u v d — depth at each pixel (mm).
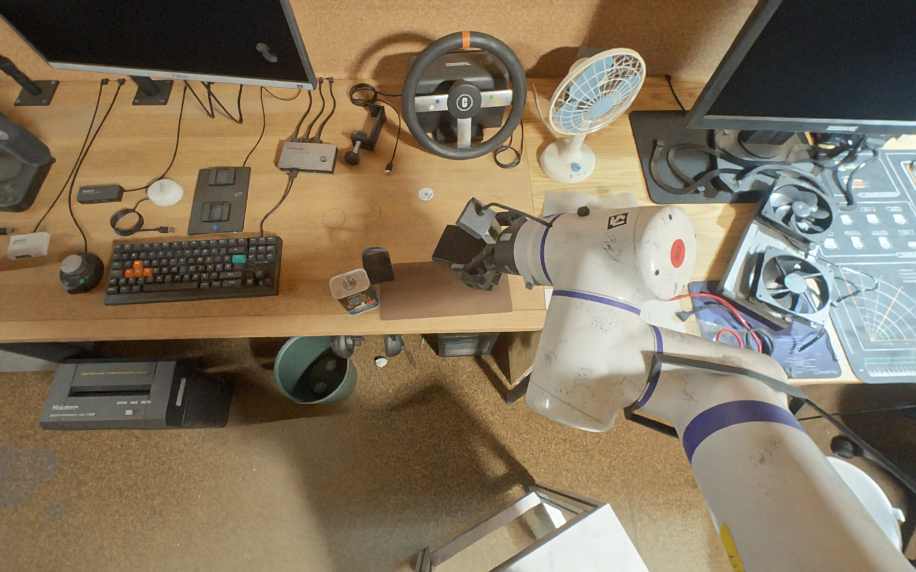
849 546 242
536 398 437
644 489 1403
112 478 1392
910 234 946
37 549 1310
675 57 1094
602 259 419
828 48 671
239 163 999
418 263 897
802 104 764
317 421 1473
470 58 931
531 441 1457
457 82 861
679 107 1091
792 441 314
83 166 988
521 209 960
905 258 921
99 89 1085
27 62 1055
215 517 1352
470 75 914
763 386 378
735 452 322
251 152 1009
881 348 839
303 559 1310
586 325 418
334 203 958
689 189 972
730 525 296
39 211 938
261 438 1448
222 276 850
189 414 1231
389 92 1096
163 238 916
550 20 990
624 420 1490
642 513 1375
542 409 428
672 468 1430
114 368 1156
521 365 1327
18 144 739
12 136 727
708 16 992
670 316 861
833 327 858
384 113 1038
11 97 1069
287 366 1351
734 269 869
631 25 1007
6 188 920
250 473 1404
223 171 970
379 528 1347
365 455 1431
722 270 906
